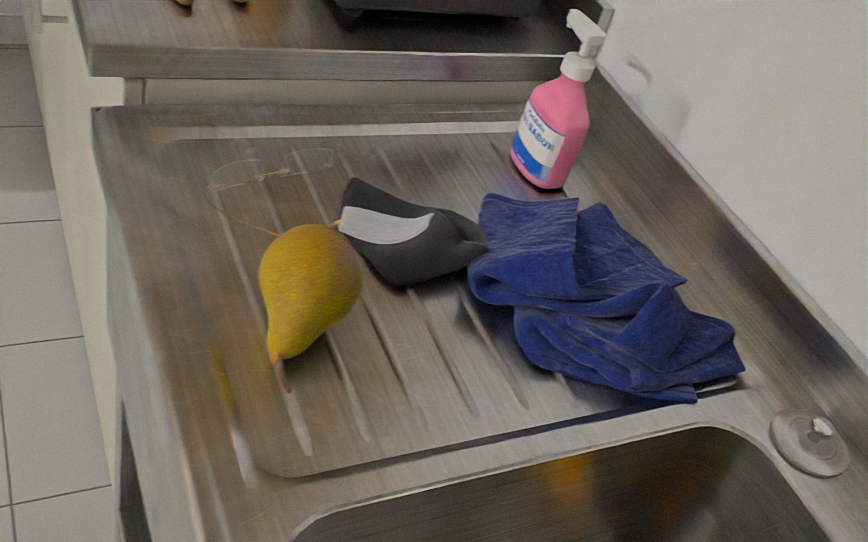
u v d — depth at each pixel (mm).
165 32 810
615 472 709
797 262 793
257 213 765
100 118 789
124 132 786
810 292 783
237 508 550
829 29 739
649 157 928
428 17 974
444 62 934
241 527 542
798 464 703
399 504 598
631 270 798
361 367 668
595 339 723
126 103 826
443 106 962
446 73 945
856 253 738
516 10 999
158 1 845
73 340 1614
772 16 790
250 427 603
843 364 740
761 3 799
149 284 662
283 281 632
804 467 702
